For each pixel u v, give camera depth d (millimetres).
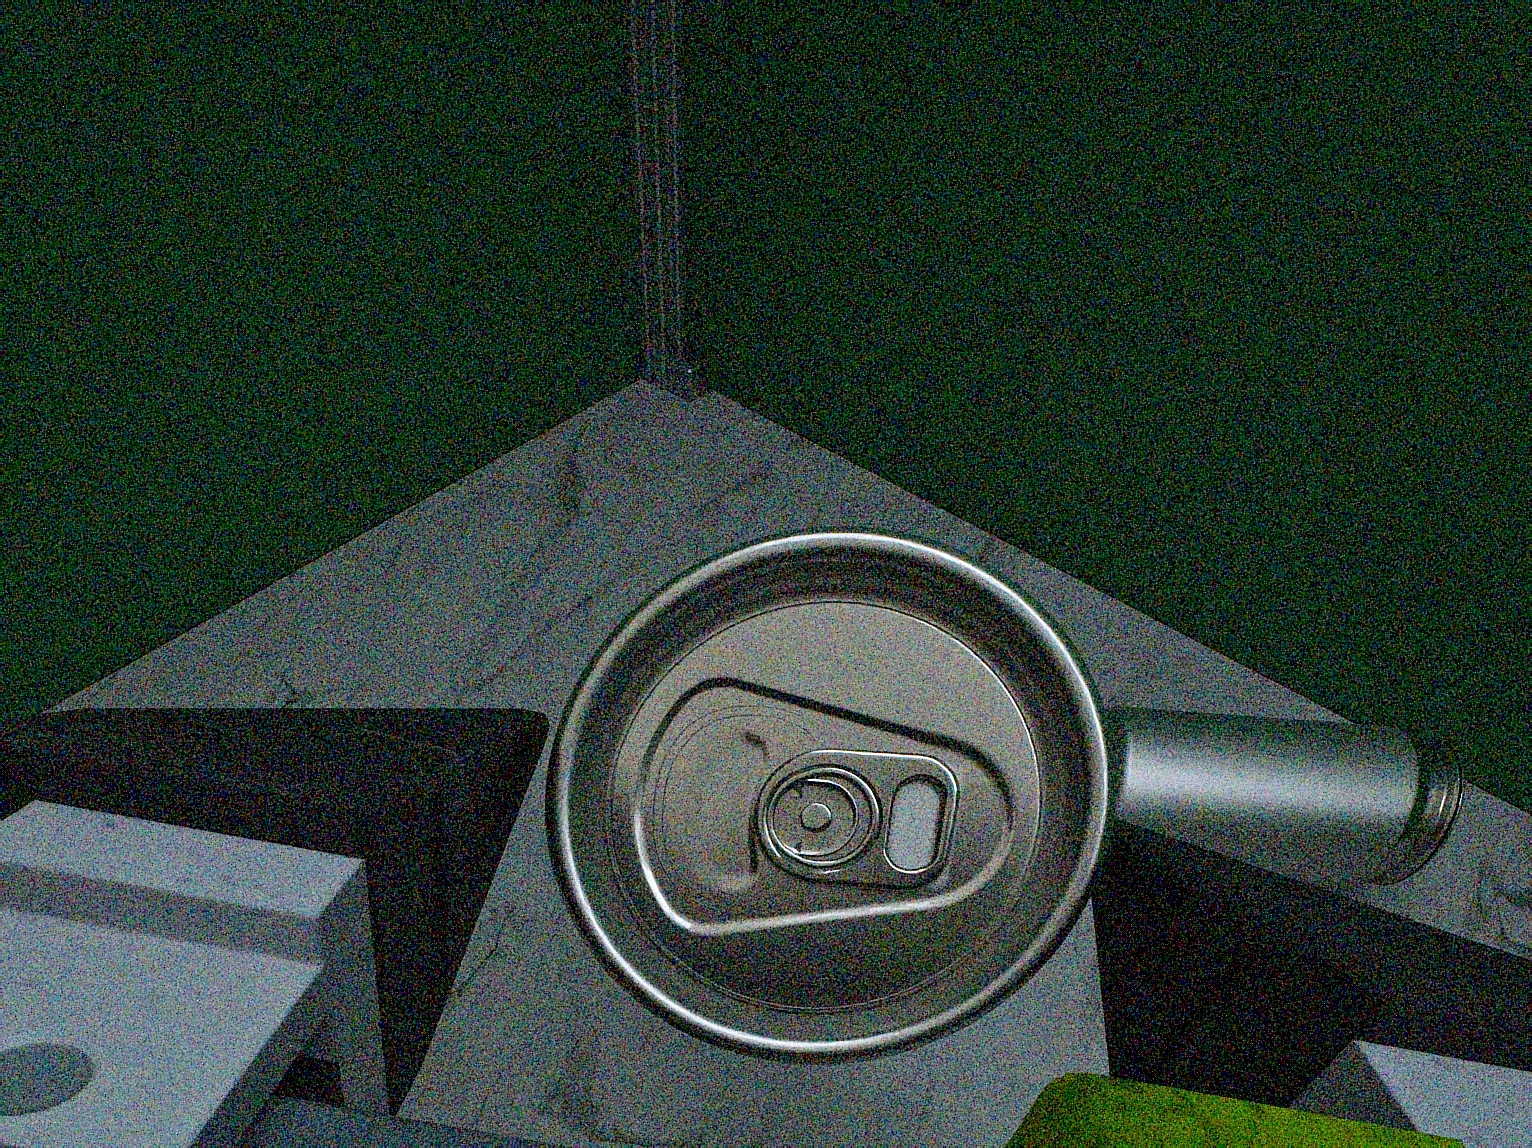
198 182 342
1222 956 81
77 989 54
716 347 513
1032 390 412
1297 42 285
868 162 393
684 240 478
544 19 383
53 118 305
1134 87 318
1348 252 310
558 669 441
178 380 381
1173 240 340
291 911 56
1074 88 329
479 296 443
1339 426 345
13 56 290
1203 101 309
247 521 440
